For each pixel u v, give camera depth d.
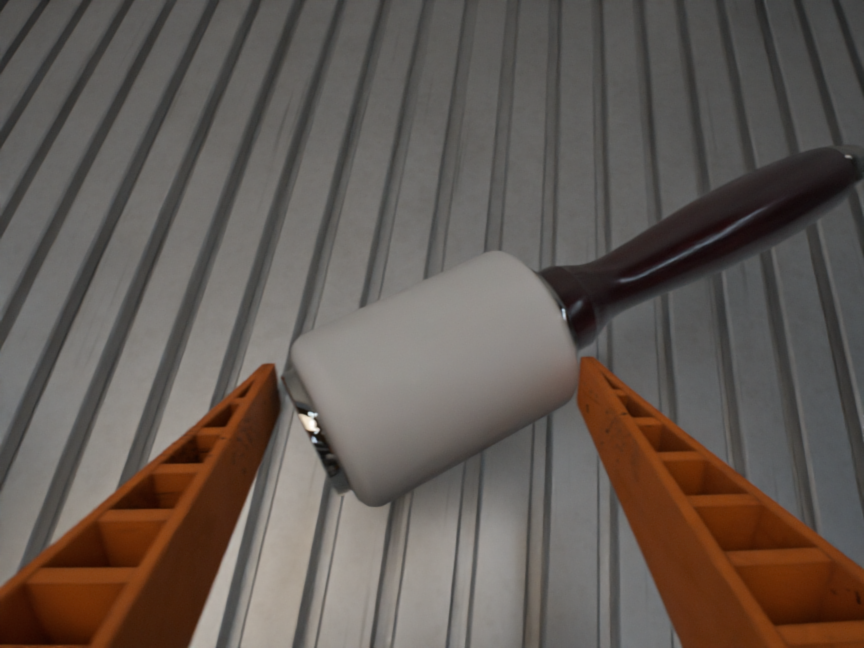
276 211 0.370
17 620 0.092
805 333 0.331
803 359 0.323
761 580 0.096
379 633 0.268
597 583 0.269
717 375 0.318
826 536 0.280
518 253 0.350
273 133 0.390
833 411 0.310
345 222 0.358
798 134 0.402
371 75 0.434
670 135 0.397
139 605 0.090
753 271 0.349
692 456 0.126
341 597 0.264
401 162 0.396
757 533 0.112
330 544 0.285
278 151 0.382
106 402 0.302
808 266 0.352
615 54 0.434
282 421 0.313
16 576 0.094
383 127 0.394
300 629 0.261
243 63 0.420
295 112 0.399
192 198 0.364
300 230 0.354
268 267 0.356
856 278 0.349
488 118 0.400
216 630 0.256
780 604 0.099
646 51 0.443
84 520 0.107
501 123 0.415
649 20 0.453
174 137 0.386
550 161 0.400
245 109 0.399
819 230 0.365
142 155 0.388
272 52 0.426
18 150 0.379
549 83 0.434
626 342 0.325
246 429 0.147
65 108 0.402
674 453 0.127
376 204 0.365
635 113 0.406
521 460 0.294
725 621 0.091
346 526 0.278
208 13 0.455
